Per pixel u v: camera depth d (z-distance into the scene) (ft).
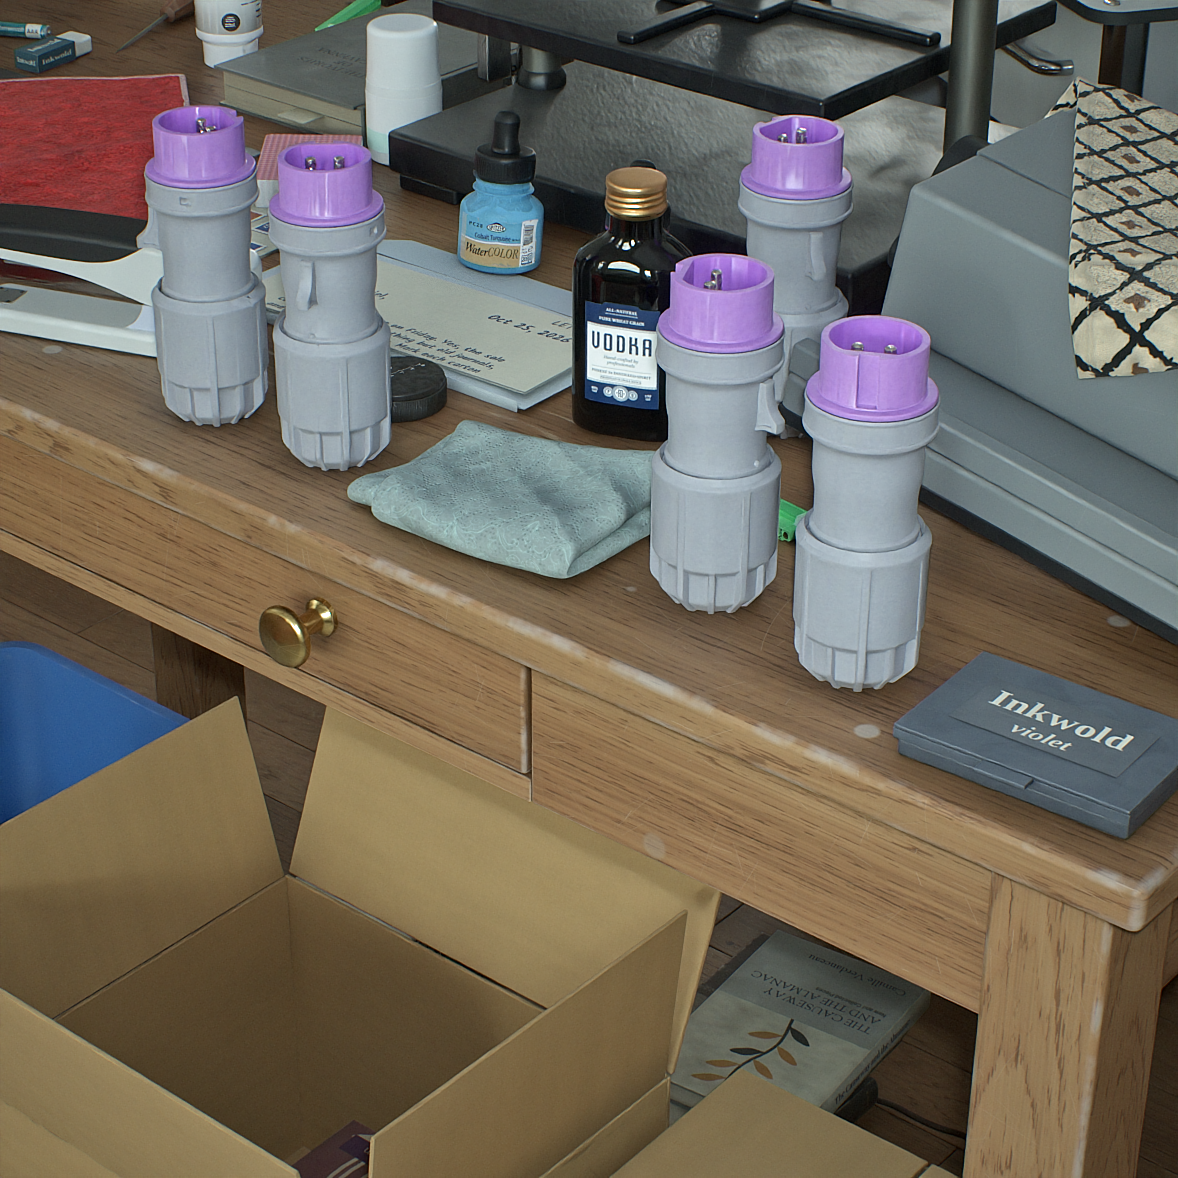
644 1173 5.680
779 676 4.054
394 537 4.426
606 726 4.298
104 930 6.217
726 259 4.065
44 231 4.996
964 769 3.803
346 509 4.510
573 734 4.356
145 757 6.266
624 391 4.686
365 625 4.584
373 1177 5.131
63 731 7.320
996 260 4.267
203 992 6.512
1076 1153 3.955
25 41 6.639
